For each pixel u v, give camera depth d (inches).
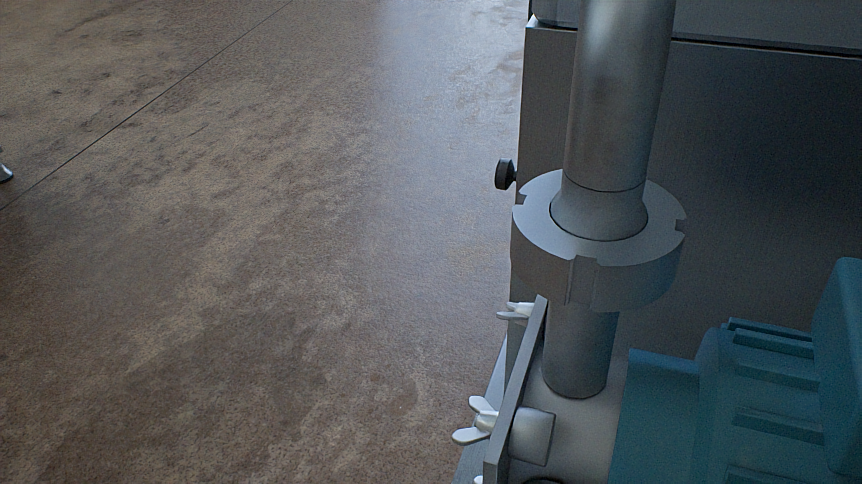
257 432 32.15
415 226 44.19
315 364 35.32
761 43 16.78
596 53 8.45
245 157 51.39
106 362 35.81
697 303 21.78
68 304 39.35
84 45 69.04
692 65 17.56
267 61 64.80
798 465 10.27
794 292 20.45
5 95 60.67
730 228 19.89
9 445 31.96
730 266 20.62
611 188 9.38
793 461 10.30
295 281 40.36
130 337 37.17
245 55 66.03
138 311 38.74
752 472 10.18
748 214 19.46
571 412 11.98
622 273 9.40
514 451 11.33
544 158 20.49
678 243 9.66
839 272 10.89
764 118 17.76
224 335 37.10
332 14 73.85
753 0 16.24
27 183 49.42
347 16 73.28
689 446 11.25
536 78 19.10
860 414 9.00
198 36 70.06
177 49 67.61
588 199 9.57
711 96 17.86
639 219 9.87
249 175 49.44
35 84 62.26
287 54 65.94
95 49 68.16
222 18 73.82
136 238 44.01
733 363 11.37
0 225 45.51
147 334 37.31
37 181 49.59
